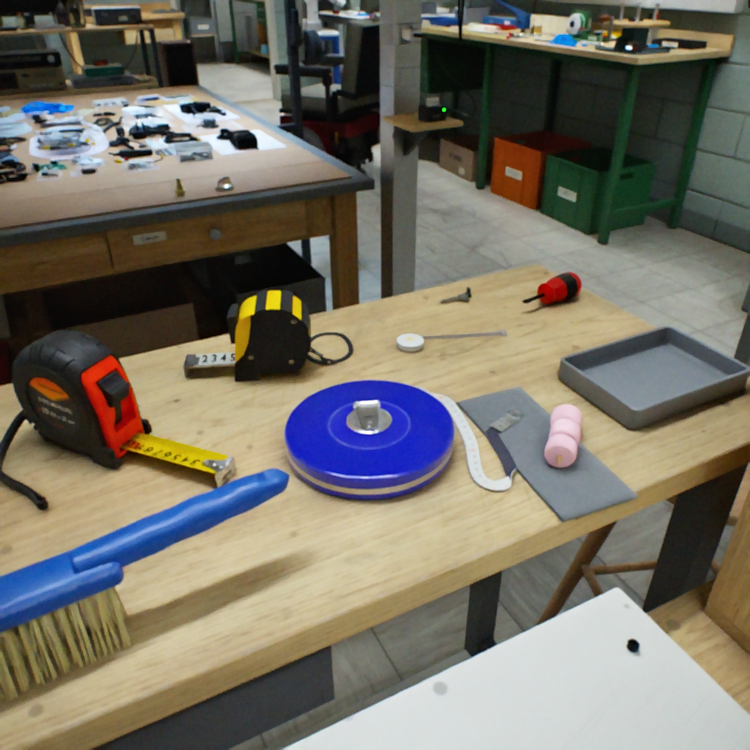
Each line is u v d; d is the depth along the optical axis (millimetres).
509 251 3425
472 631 1278
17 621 389
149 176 1952
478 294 882
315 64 2704
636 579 1610
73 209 1695
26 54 3907
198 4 9593
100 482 570
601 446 605
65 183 1896
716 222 3499
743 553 571
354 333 793
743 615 587
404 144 1813
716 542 727
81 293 2121
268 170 1995
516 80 4608
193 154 2105
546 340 774
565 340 774
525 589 1587
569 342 770
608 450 600
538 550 530
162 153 2183
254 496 451
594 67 3967
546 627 482
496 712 428
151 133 2399
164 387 696
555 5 4123
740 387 673
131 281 2175
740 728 417
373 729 419
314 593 467
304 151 2190
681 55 3065
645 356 733
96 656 426
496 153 4144
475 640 1276
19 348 2271
